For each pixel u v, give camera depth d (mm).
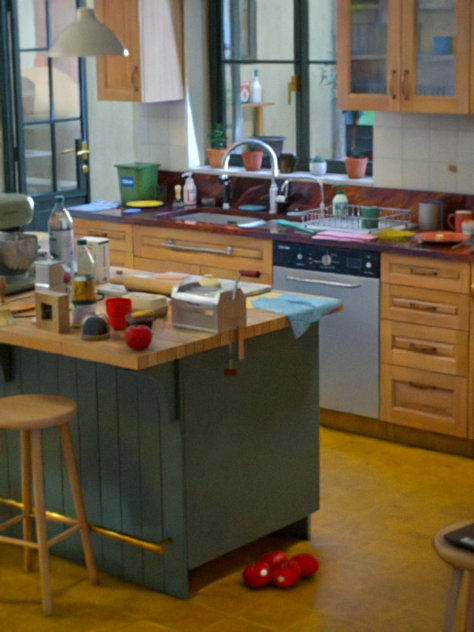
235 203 7400
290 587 4752
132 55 7276
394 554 5021
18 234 5393
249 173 7312
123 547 4818
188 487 4603
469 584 3651
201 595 4701
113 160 9741
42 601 4678
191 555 4657
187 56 7485
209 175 7485
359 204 6883
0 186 8842
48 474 5012
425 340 6076
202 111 7630
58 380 4890
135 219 7061
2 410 4589
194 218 7378
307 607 4590
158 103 7652
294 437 5015
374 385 6284
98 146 9615
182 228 6862
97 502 4866
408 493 5648
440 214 6471
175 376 4515
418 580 4789
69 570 4934
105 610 4598
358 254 6216
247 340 4743
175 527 4635
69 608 4619
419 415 6158
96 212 7282
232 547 4820
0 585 4816
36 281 5014
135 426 4677
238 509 4819
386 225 6482
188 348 4380
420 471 5913
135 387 4645
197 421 4596
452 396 6040
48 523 5059
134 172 7520
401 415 6221
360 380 6330
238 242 6667
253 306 4887
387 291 6156
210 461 4673
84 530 4745
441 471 5908
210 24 7575
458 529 3548
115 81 7395
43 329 4598
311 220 6657
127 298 4582
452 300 5946
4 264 5223
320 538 5187
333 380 6431
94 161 9604
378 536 5195
